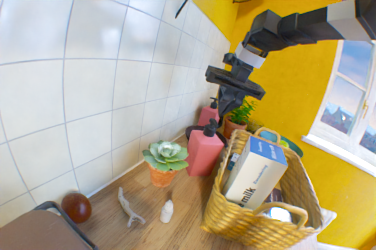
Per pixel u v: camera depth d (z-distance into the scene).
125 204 0.291
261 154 0.223
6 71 0.092
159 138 0.510
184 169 0.475
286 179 0.443
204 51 0.559
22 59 0.107
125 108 0.316
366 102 0.566
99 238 0.211
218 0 0.501
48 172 0.186
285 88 0.772
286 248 0.212
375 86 0.500
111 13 0.190
